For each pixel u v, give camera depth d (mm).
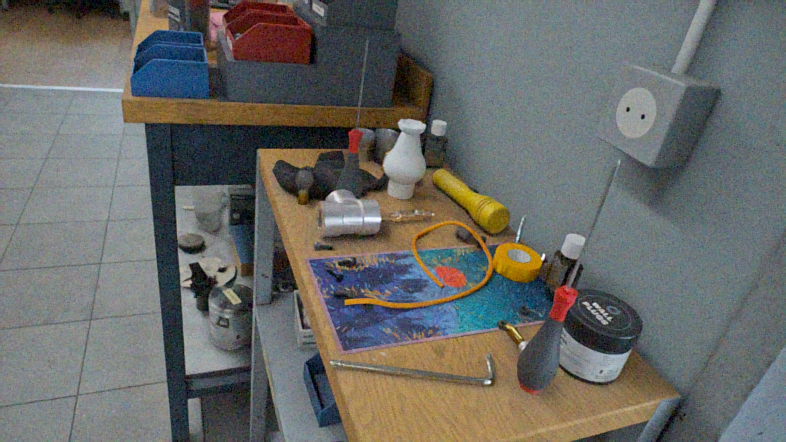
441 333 543
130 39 4446
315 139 986
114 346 1506
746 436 518
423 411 451
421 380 482
